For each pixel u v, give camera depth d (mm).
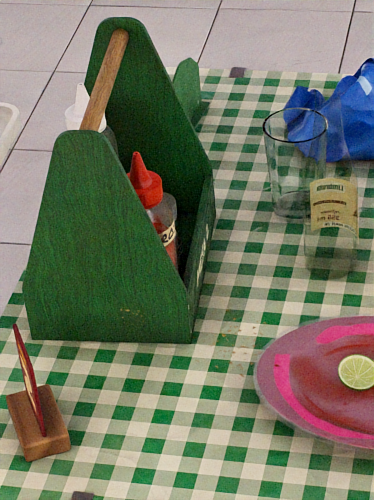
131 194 1351
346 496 1279
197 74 1804
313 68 3338
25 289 1444
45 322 1469
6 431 1381
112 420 1381
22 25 3626
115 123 1571
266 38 3471
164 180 1611
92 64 1527
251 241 1595
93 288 1431
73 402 1406
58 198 1366
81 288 1433
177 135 1570
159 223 1404
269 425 1359
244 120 1800
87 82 1542
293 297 1510
